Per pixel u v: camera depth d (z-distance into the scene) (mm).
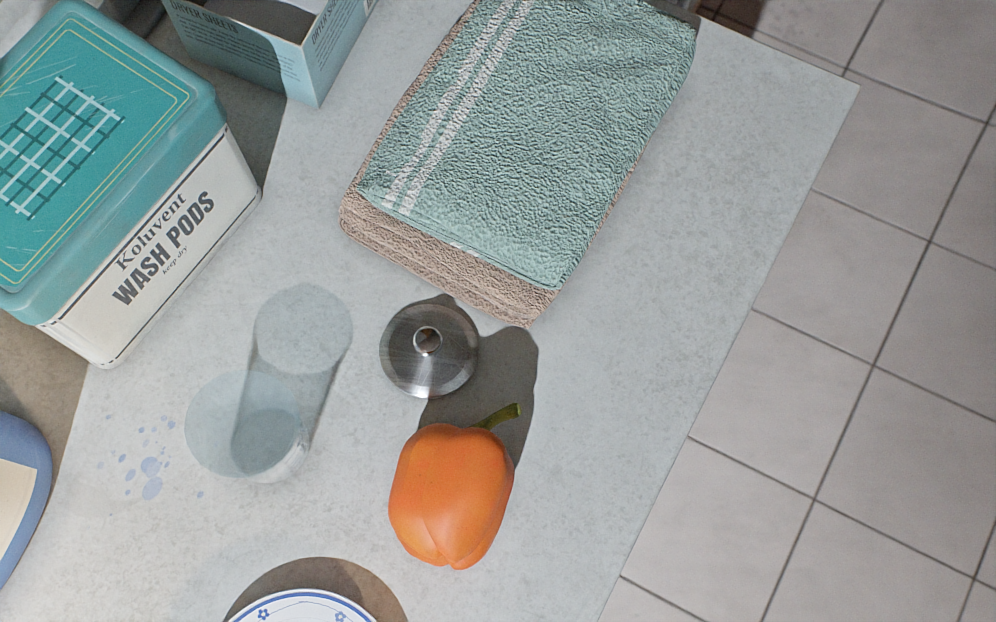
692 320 493
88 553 451
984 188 1549
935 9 1650
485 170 453
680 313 494
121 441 468
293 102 529
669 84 479
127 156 400
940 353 1462
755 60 542
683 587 1348
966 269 1506
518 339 488
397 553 453
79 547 452
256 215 507
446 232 454
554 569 452
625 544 457
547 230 442
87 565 450
